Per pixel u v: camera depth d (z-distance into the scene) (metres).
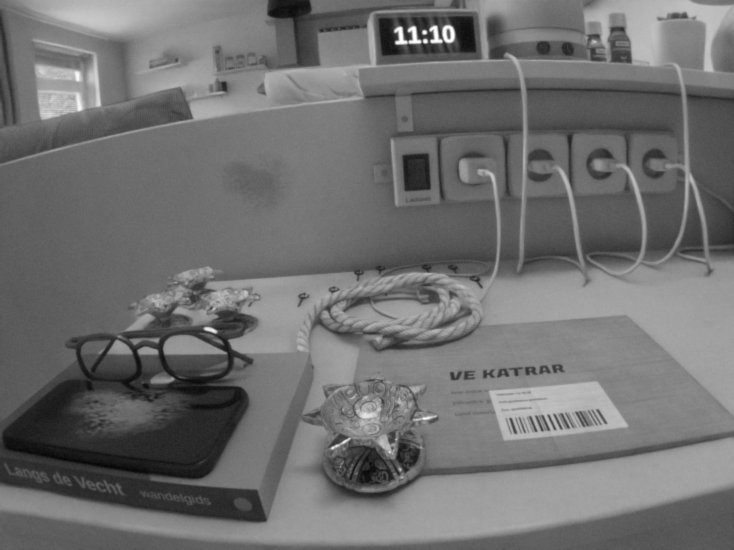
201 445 0.198
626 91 0.499
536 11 0.388
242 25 4.182
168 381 0.278
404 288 0.447
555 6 0.383
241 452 0.206
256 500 0.182
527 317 0.380
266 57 4.287
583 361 0.288
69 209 0.565
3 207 0.566
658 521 0.169
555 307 0.394
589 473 0.193
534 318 0.376
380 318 0.409
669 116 0.504
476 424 0.239
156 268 0.589
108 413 0.224
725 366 0.256
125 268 0.590
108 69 4.018
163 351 0.268
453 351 0.325
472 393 0.269
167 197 0.558
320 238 0.570
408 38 0.418
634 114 0.507
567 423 0.228
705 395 0.225
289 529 0.181
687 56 0.422
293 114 0.524
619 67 0.392
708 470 0.175
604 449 0.202
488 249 0.568
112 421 0.218
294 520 0.187
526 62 0.397
